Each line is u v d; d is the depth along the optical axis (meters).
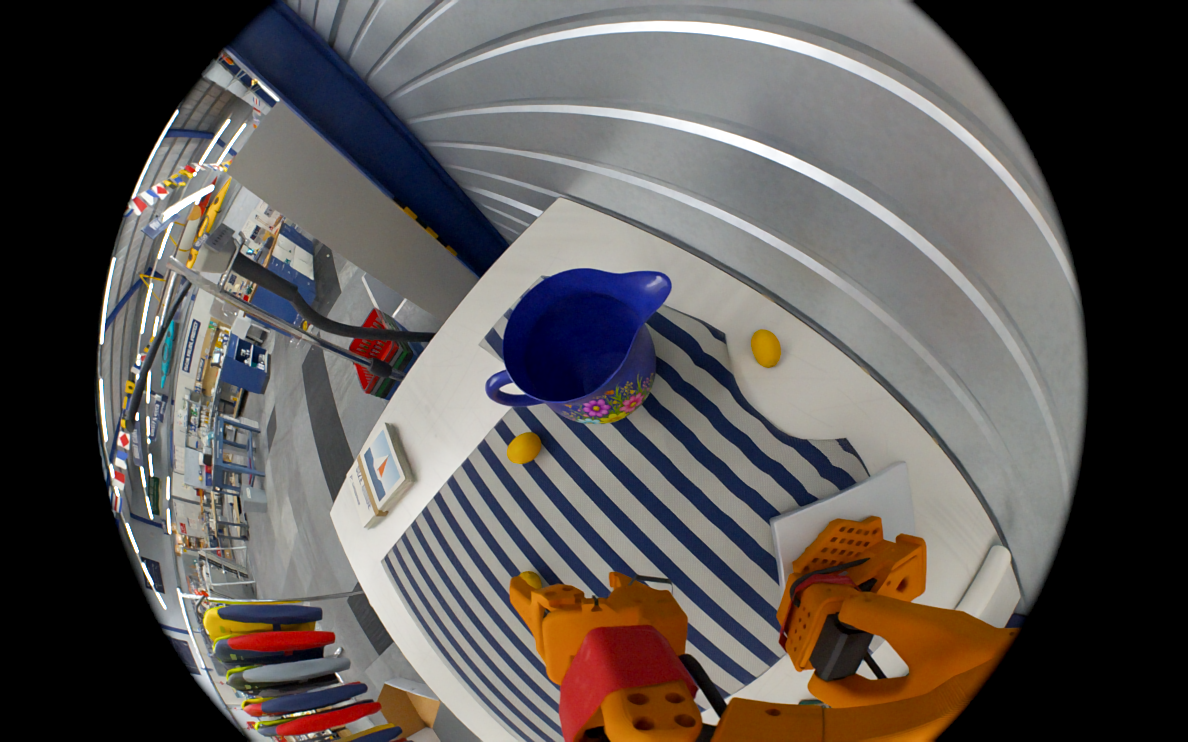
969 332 0.092
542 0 0.099
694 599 0.224
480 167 0.511
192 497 2.946
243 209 4.233
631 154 0.243
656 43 0.111
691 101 0.146
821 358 0.248
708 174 0.204
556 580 0.266
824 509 0.196
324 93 0.300
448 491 0.333
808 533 0.195
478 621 0.274
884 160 0.081
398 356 1.330
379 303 2.064
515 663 0.246
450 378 0.380
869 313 0.181
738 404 0.262
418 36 0.166
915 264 0.111
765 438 0.246
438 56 0.205
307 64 0.190
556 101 0.228
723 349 0.281
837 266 0.177
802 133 0.112
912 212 0.089
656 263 0.332
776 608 0.196
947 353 0.122
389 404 0.410
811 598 0.117
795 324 0.265
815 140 0.109
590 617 0.106
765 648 0.184
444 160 0.598
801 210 0.165
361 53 0.214
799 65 0.071
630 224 0.362
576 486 0.289
